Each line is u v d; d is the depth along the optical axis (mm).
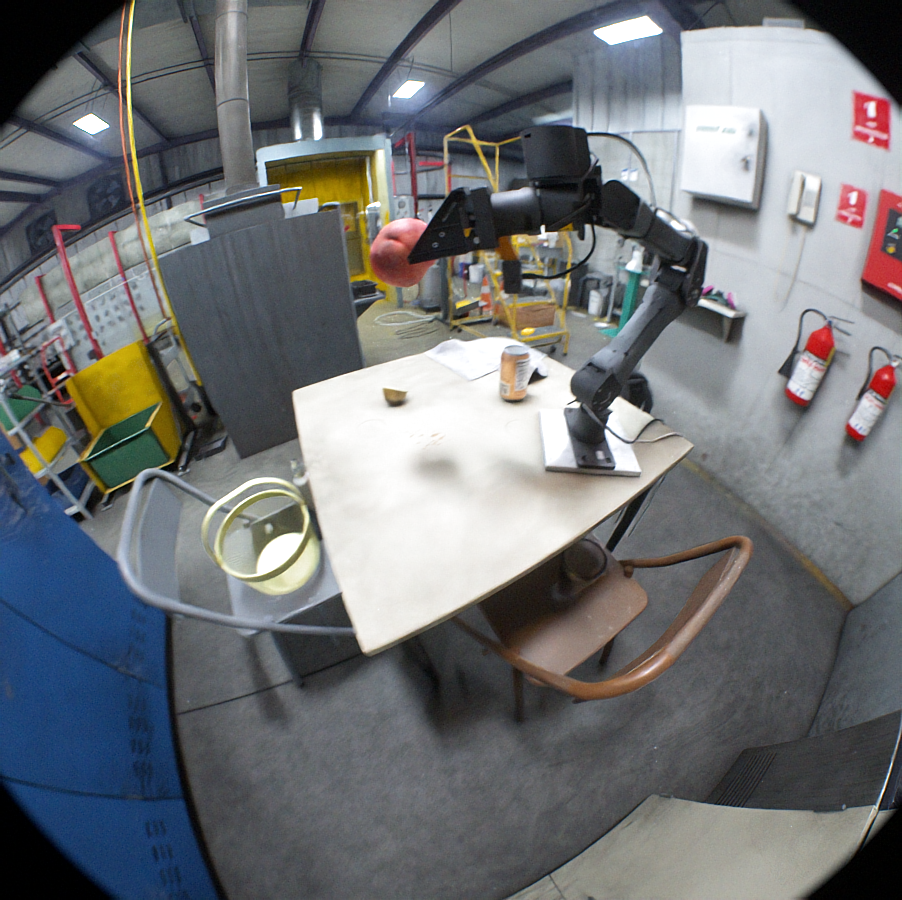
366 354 2887
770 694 583
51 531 405
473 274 5818
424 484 512
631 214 288
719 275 1042
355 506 477
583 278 3804
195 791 409
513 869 358
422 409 689
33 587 277
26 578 263
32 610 247
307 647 905
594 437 538
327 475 532
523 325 3094
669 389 1583
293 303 1387
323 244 1281
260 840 351
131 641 577
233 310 1230
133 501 412
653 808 376
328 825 446
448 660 896
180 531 1258
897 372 414
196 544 1207
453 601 356
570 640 546
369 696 793
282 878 264
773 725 490
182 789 392
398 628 329
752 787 292
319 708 743
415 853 405
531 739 680
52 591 340
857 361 581
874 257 326
